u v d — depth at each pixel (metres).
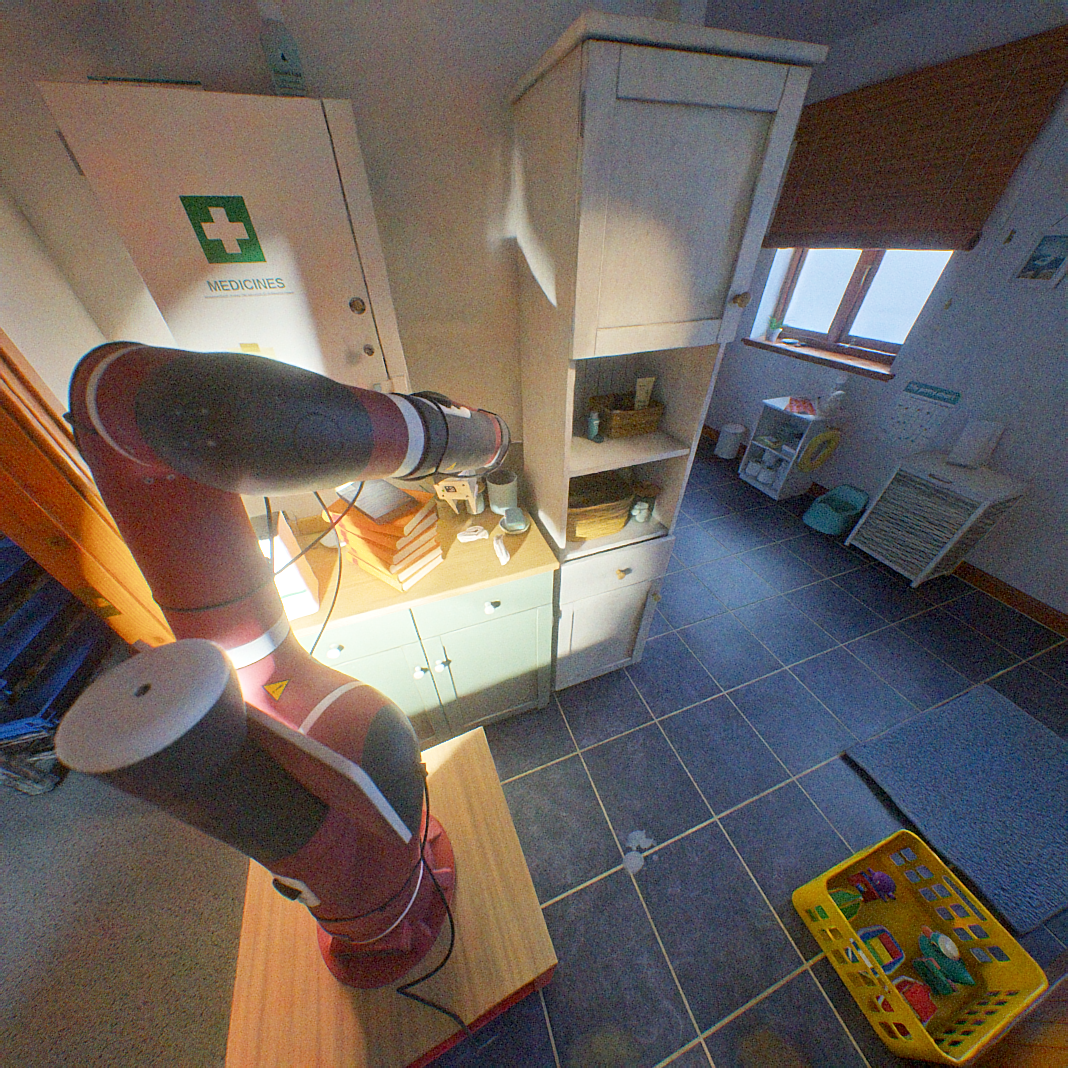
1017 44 1.526
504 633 1.143
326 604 0.907
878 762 1.353
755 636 1.810
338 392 0.296
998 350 1.785
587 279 0.666
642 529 1.199
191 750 0.224
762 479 2.792
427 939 0.547
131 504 0.335
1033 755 1.368
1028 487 1.732
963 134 1.719
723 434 3.128
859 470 2.456
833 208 2.243
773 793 1.299
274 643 0.463
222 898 1.113
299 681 0.474
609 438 1.079
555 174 0.647
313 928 0.566
